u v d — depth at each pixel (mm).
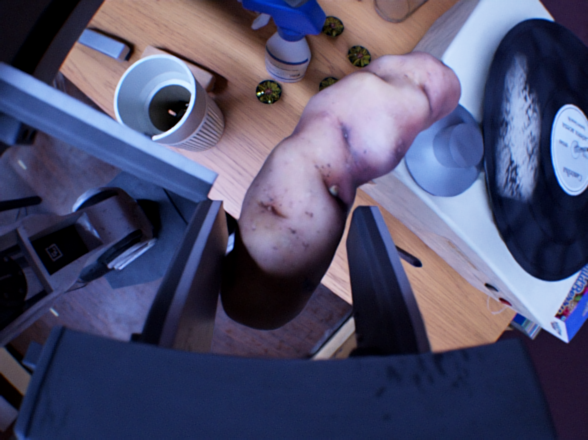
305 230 86
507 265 260
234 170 414
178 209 1061
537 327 736
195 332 67
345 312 1401
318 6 224
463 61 225
